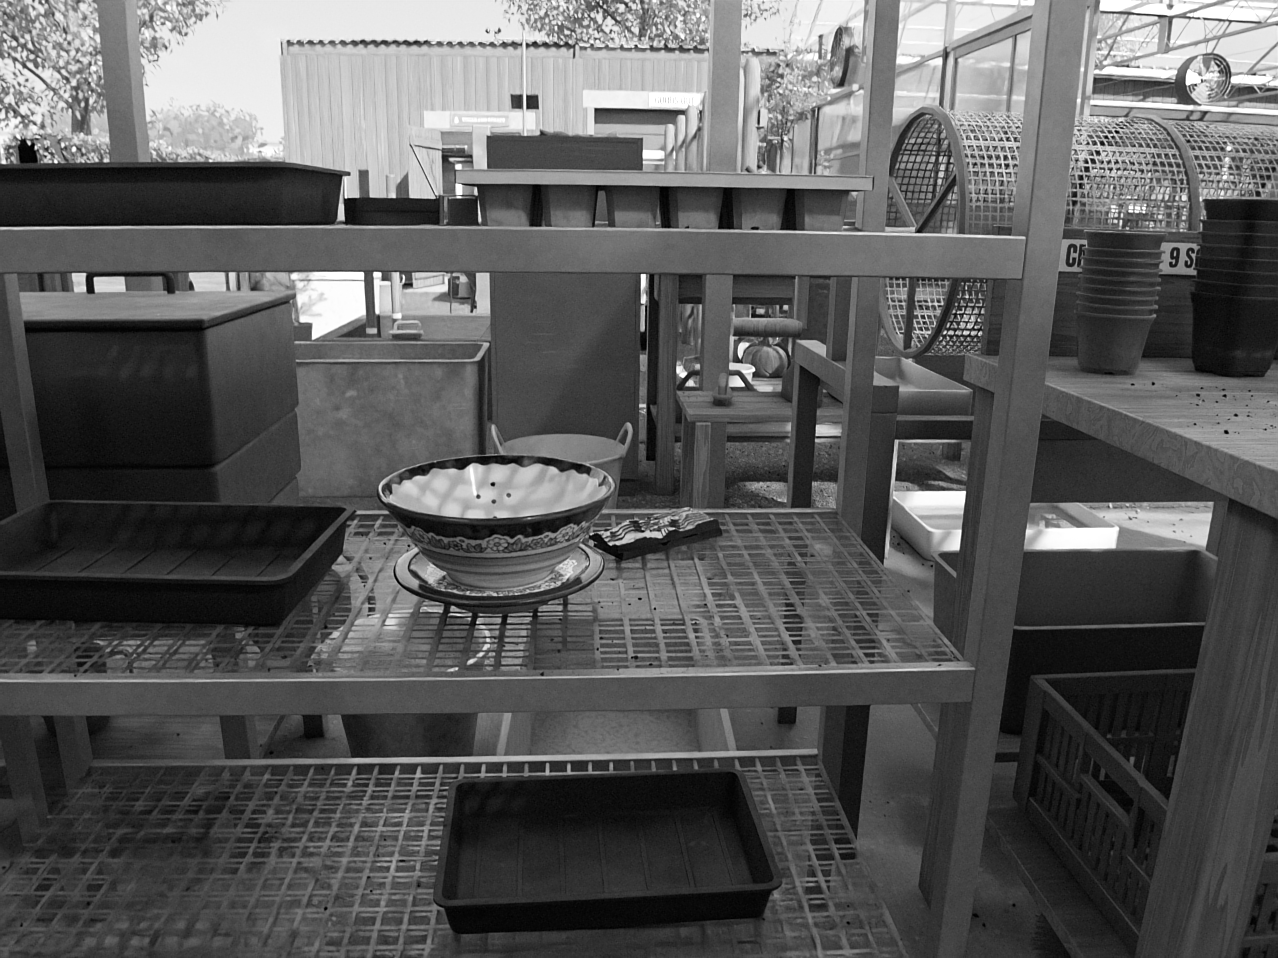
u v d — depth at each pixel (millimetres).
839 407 2908
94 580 881
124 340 1268
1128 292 1063
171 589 893
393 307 5524
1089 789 1127
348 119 12816
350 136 12877
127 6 2853
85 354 1269
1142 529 3231
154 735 1650
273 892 1086
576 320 3330
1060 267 1210
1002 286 1214
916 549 2984
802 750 1396
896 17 1109
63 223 809
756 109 5952
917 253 739
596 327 3341
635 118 13209
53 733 1627
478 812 1223
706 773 1247
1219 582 779
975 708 852
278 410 1605
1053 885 1159
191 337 1273
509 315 3310
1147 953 871
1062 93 713
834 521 1291
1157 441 833
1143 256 1052
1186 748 821
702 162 6438
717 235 726
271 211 815
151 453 1311
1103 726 1293
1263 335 1091
